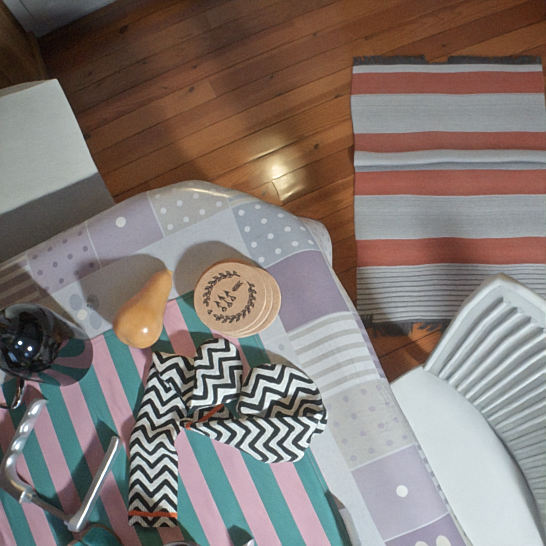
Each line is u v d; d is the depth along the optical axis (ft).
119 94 5.729
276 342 2.714
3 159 2.809
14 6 5.171
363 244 5.375
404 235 5.391
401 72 5.714
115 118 5.676
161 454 2.582
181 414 2.626
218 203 2.819
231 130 5.627
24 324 2.208
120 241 2.801
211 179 5.540
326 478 2.602
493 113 5.621
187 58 5.796
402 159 5.440
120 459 2.618
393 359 5.200
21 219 3.134
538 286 5.295
